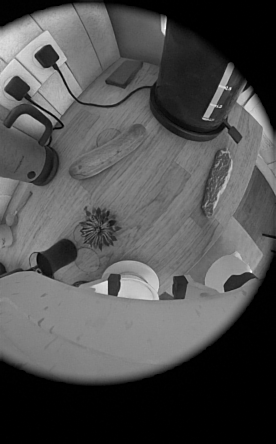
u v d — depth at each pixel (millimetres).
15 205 328
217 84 63
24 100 179
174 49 64
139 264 184
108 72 247
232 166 142
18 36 74
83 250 239
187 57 61
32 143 199
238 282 120
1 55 85
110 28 136
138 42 155
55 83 202
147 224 200
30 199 303
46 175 253
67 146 271
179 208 181
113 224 203
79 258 242
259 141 103
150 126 206
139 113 215
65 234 257
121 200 219
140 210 206
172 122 178
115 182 225
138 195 209
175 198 185
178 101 129
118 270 200
